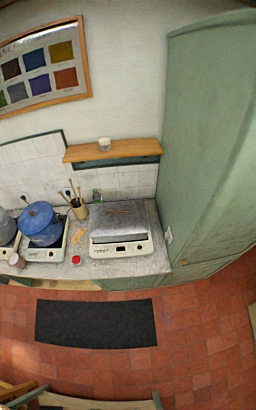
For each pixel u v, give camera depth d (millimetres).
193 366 952
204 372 874
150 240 979
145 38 471
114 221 935
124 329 1303
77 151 824
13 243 981
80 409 520
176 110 587
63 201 1260
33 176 1022
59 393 712
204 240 624
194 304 1430
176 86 530
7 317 1272
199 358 1007
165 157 865
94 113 753
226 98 271
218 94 295
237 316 1244
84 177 1084
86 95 649
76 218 1201
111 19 388
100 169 1043
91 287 1523
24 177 1017
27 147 839
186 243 649
